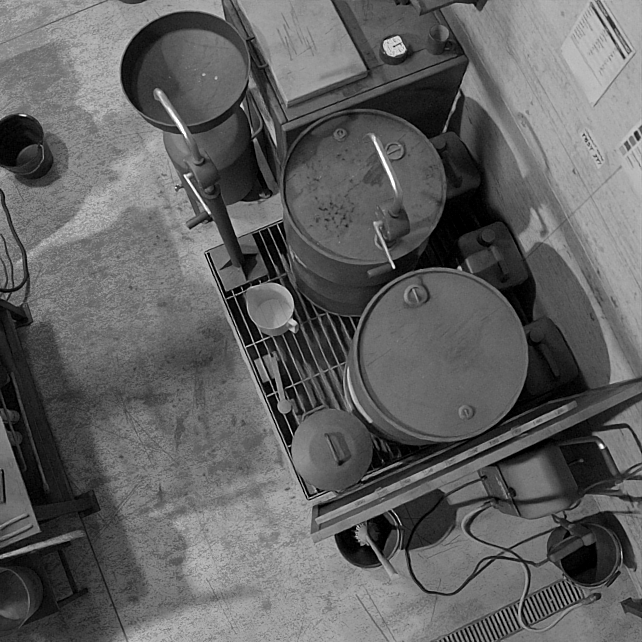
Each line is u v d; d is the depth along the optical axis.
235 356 3.446
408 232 2.125
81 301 3.513
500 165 2.811
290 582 3.224
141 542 3.268
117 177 3.649
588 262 2.425
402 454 3.327
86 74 3.778
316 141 2.425
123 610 3.204
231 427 3.375
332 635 3.172
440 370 2.256
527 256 2.925
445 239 3.544
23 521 2.462
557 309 2.845
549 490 2.738
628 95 1.817
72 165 3.667
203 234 3.577
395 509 3.287
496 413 2.225
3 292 3.322
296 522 3.280
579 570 3.174
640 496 2.756
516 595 3.196
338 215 2.368
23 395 3.177
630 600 3.177
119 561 3.251
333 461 2.611
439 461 2.819
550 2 1.980
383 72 2.655
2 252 3.572
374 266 2.363
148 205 3.614
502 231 2.899
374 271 2.097
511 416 3.369
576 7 1.870
